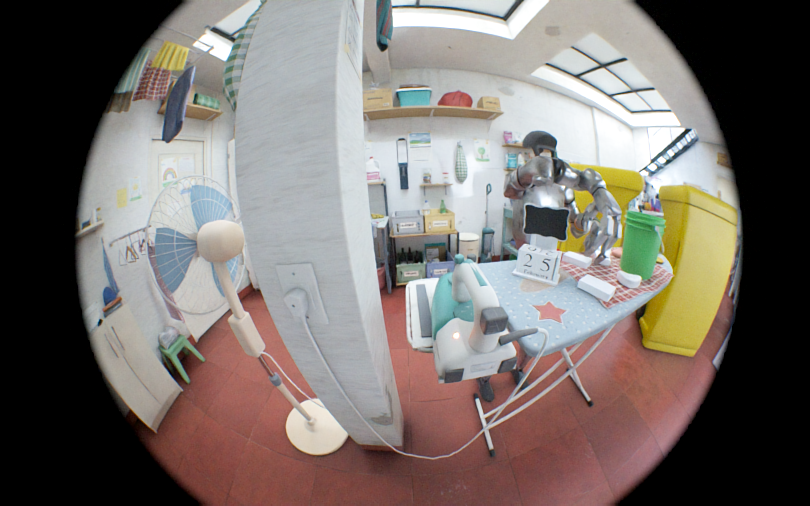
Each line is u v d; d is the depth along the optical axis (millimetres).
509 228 2494
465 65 1708
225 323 1399
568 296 363
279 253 277
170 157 753
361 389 386
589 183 345
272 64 176
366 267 384
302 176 243
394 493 355
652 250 279
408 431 699
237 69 189
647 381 374
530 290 418
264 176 239
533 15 578
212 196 398
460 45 1298
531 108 1970
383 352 477
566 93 1774
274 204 253
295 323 320
